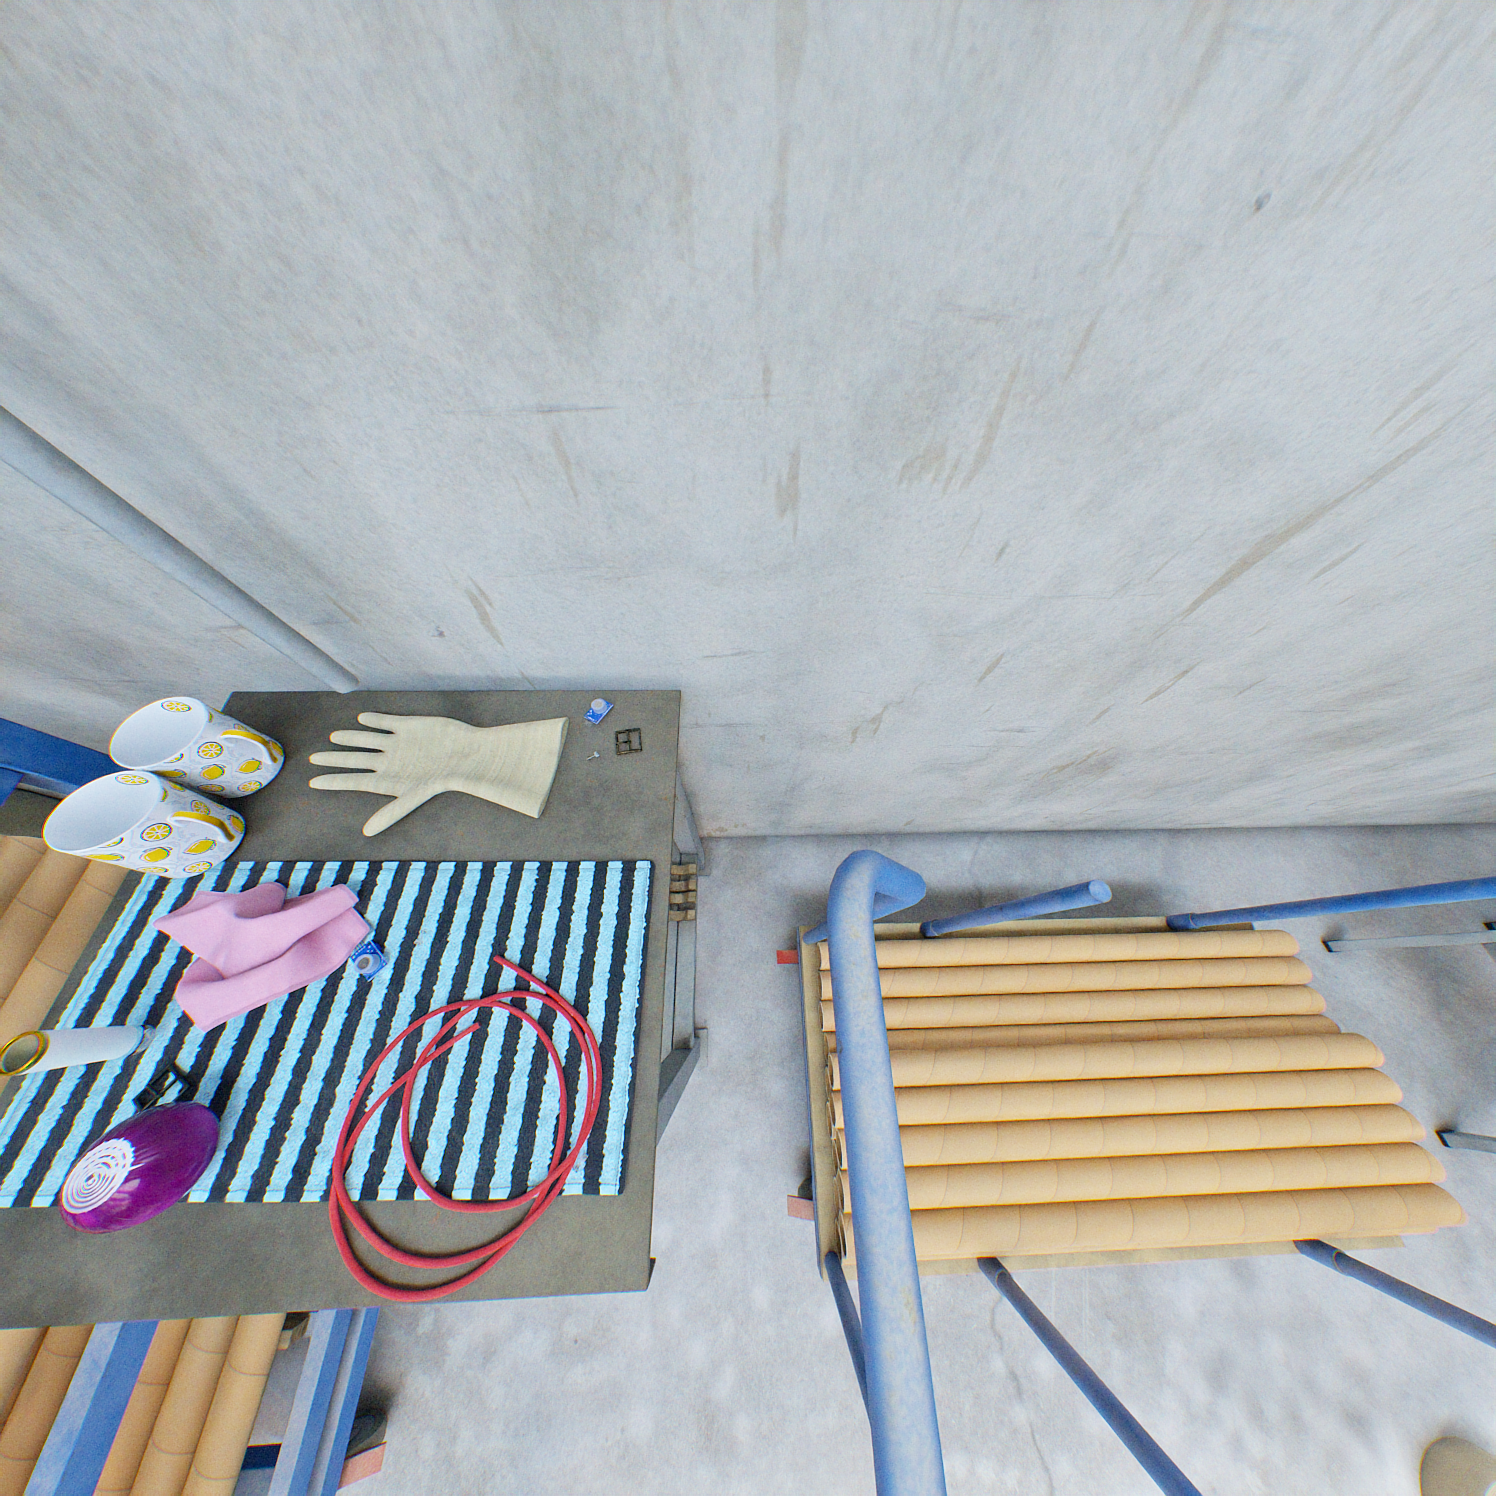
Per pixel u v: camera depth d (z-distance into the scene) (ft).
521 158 0.703
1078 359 0.957
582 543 1.332
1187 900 4.172
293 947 1.301
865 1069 0.713
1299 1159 2.542
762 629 1.689
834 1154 2.729
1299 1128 2.588
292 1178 1.148
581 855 1.543
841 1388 2.790
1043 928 3.353
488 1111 1.221
